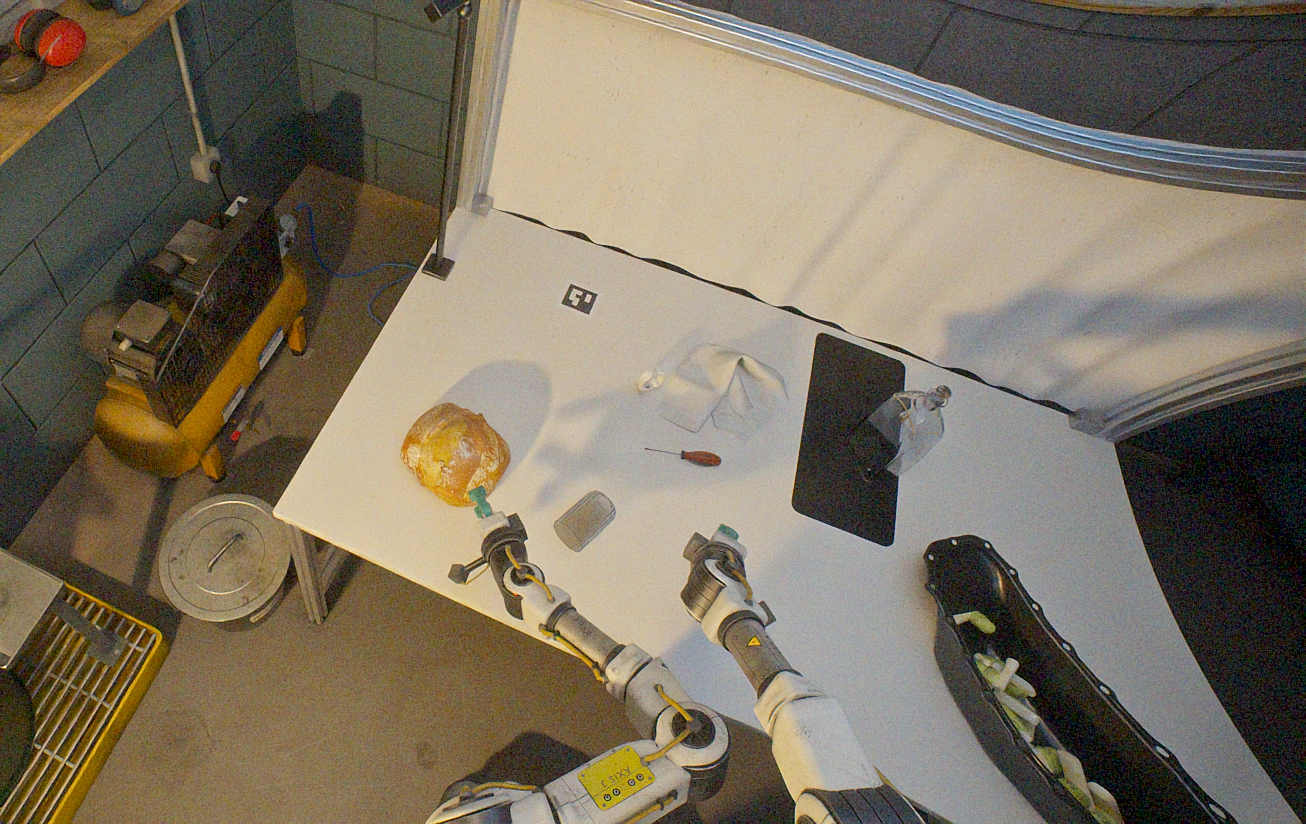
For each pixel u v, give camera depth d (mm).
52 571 2006
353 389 1525
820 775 648
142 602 1977
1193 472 2349
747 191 1550
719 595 879
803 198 1513
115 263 2061
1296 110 1692
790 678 731
